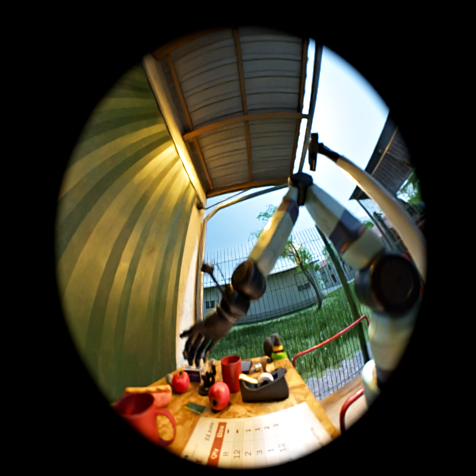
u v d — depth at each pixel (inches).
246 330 159.33
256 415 4.89
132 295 12.59
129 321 10.61
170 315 20.53
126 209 13.26
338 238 7.93
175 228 29.85
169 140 26.28
